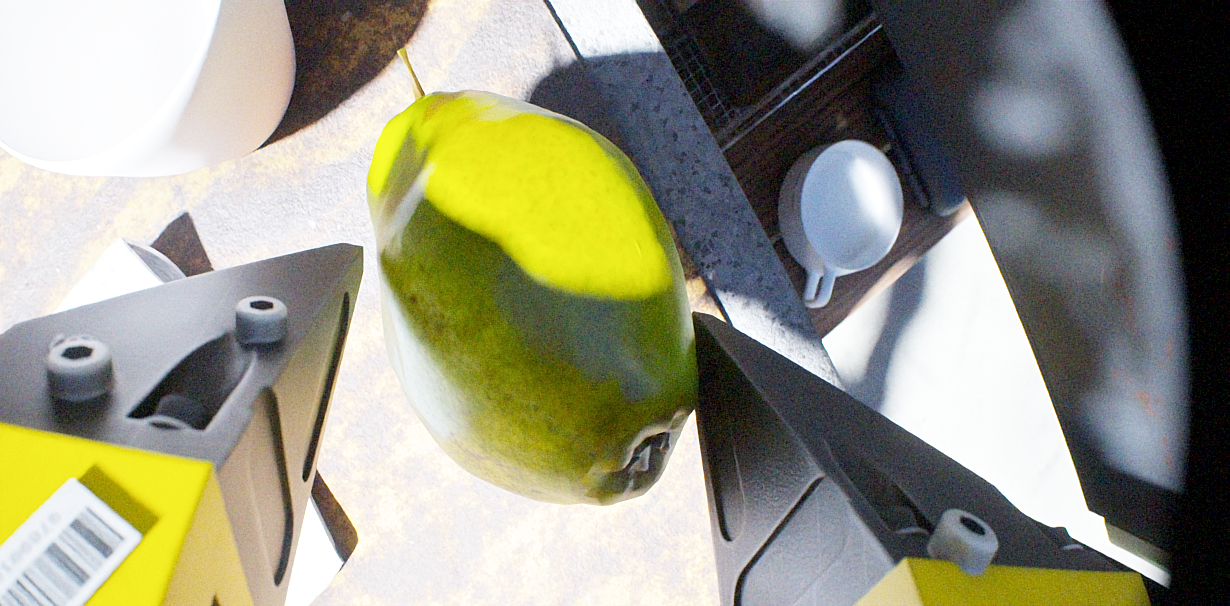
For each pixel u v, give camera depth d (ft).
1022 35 0.490
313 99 0.664
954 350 2.669
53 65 0.526
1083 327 0.599
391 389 0.702
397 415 0.706
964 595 0.173
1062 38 0.446
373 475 0.714
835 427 0.265
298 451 0.246
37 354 0.181
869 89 1.860
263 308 0.222
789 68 1.782
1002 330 2.655
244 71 0.483
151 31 0.628
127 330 0.207
